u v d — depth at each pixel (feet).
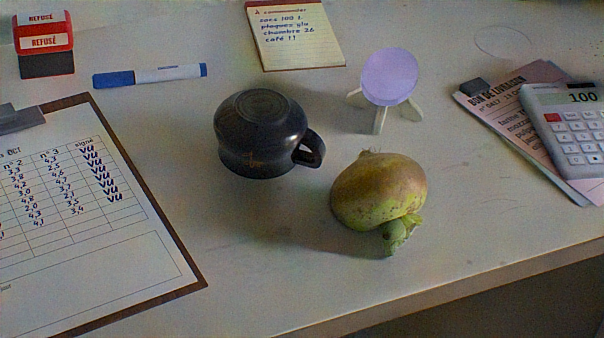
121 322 2.808
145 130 3.470
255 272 2.972
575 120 3.494
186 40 3.908
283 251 3.043
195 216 3.148
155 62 3.786
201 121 3.519
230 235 3.088
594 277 3.725
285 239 3.083
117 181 3.234
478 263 3.032
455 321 4.895
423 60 3.857
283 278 2.958
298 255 3.032
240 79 3.720
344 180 2.981
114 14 3.962
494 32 4.027
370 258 3.033
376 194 2.911
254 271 2.975
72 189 3.198
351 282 2.954
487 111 3.601
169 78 3.668
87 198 3.168
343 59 3.798
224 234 3.091
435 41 3.962
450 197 3.257
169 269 2.945
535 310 4.170
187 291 2.889
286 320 2.834
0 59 3.767
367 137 3.482
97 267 2.941
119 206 3.144
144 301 2.854
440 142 3.474
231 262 3.000
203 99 3.618
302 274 2.973
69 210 3.123
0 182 3.212
